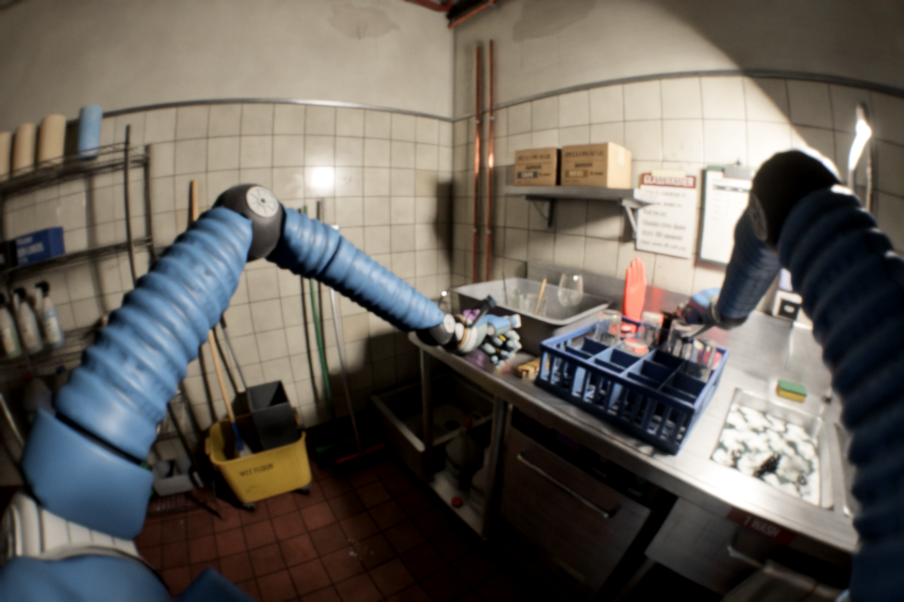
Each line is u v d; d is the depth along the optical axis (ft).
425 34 4.938
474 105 5.280
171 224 3.395
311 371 5.294
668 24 2.397
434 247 6.306
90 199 2.449
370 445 5.821
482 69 4.930
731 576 1.107
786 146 1.861
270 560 3.087
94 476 0.357
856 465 0.248
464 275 6.330
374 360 6.049
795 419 1.762
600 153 3.045
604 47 3.158
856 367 0.298
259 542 3.324
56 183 1.958
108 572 0.227
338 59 4.208
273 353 4.805
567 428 2.137
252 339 4.539
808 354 1.937
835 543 0.563
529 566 2.990
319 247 1.418
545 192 3.650
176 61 2.684
